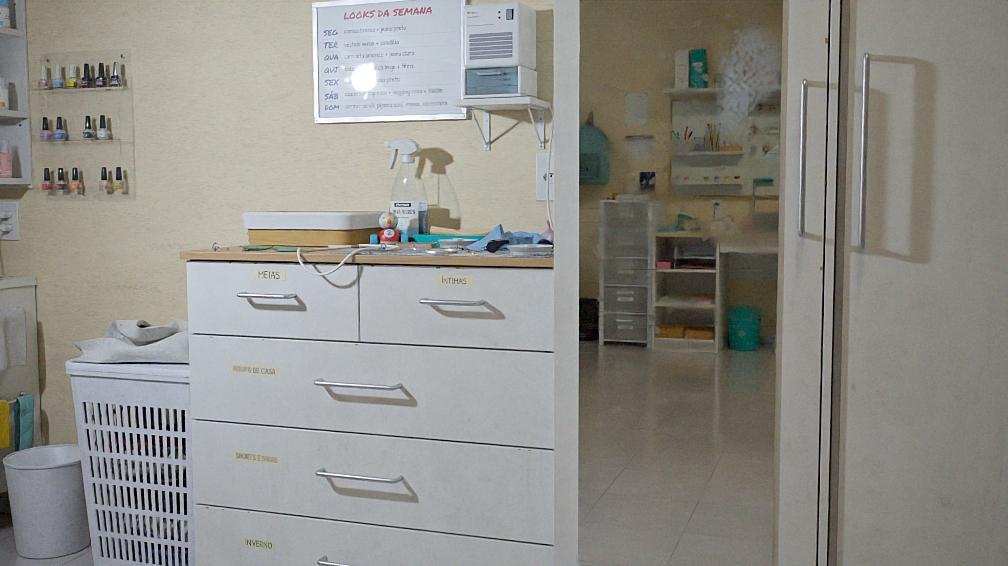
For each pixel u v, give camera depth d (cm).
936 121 167.6
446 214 261.8
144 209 293.1
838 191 173.4
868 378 174.5
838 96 176.0
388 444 220.2
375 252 219.8
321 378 224.1
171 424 251.2
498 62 237.6
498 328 209.5
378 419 220.6
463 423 213.9
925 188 169.0
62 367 307.9
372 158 267.5
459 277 211.4
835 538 178.3
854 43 170.8
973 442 169.7
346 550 225.9
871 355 174.0
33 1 300.3
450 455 215.5
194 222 287.7
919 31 167.4
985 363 168.1
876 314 173.2
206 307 233.1
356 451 223.0
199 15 281.6
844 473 177.1
